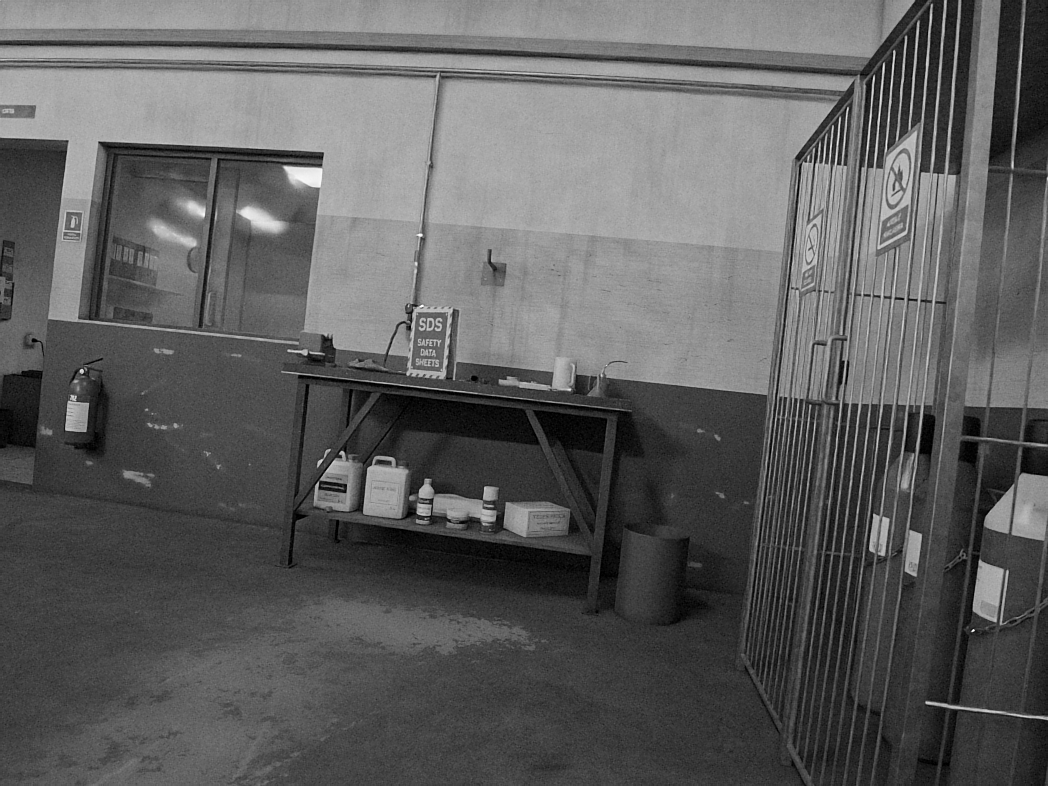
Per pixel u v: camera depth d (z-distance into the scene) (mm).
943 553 1046
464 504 3100
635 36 3278
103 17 3651
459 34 3390
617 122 3289
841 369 1634
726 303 3222
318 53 3486
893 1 2998
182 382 3578
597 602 2856
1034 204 1791
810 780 1464
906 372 2511
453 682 1940
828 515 1575
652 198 3267
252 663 1906
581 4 3312
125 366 3622
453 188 3392
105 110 3645
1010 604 1379
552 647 2295
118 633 1986
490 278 3363
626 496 3280
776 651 2254
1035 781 1340
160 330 3596
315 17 3489
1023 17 1042
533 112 3342
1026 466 1431
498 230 3362
